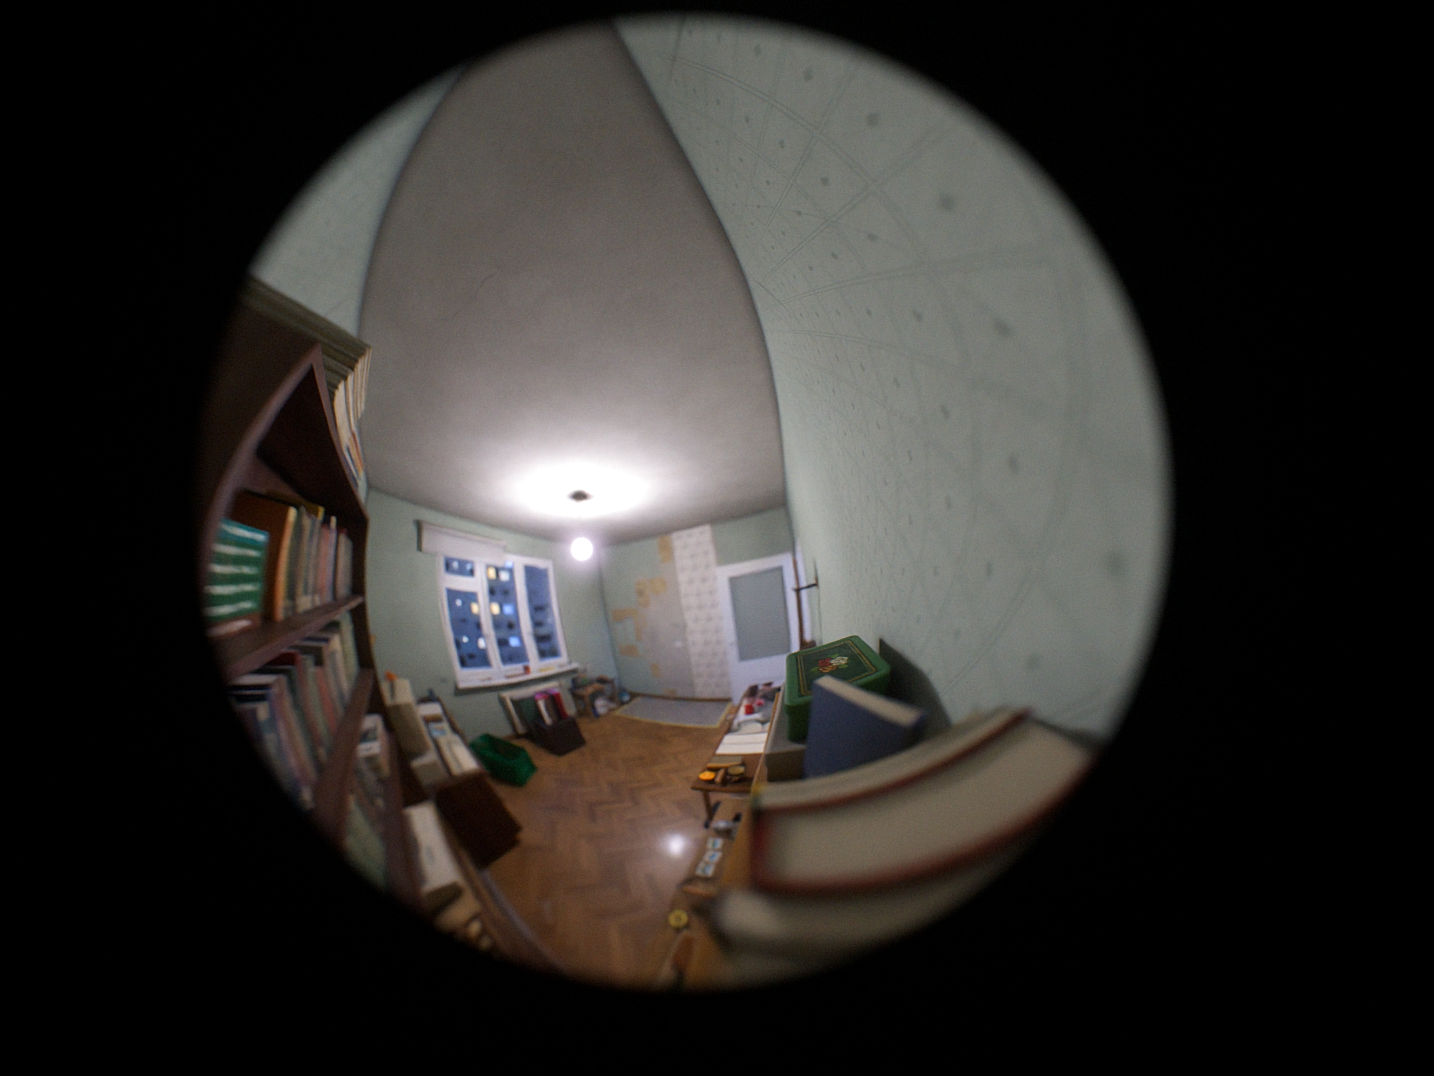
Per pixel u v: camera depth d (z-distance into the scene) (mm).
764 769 154
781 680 2328
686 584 3288
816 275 156
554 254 273
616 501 2068
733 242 306
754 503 2717
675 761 1248
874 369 170
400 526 975
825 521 728
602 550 3927
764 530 3070
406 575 931
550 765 868
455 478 1129
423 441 681
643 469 1594
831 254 97
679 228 277
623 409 1013
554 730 1267
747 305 557
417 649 735
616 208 187
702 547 3327
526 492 1598
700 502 2410
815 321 253
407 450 650
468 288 226
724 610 2858
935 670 80
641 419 1105
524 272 286
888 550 254
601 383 836
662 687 3002
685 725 2031
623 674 3278
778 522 3023
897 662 172
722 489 2150
